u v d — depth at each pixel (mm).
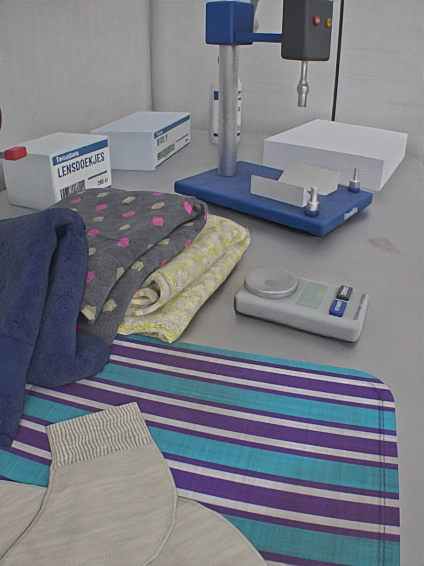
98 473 233
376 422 275
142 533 202
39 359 278
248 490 232
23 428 262
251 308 373
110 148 746
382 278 446
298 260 475
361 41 886
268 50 961
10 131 674
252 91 1025
